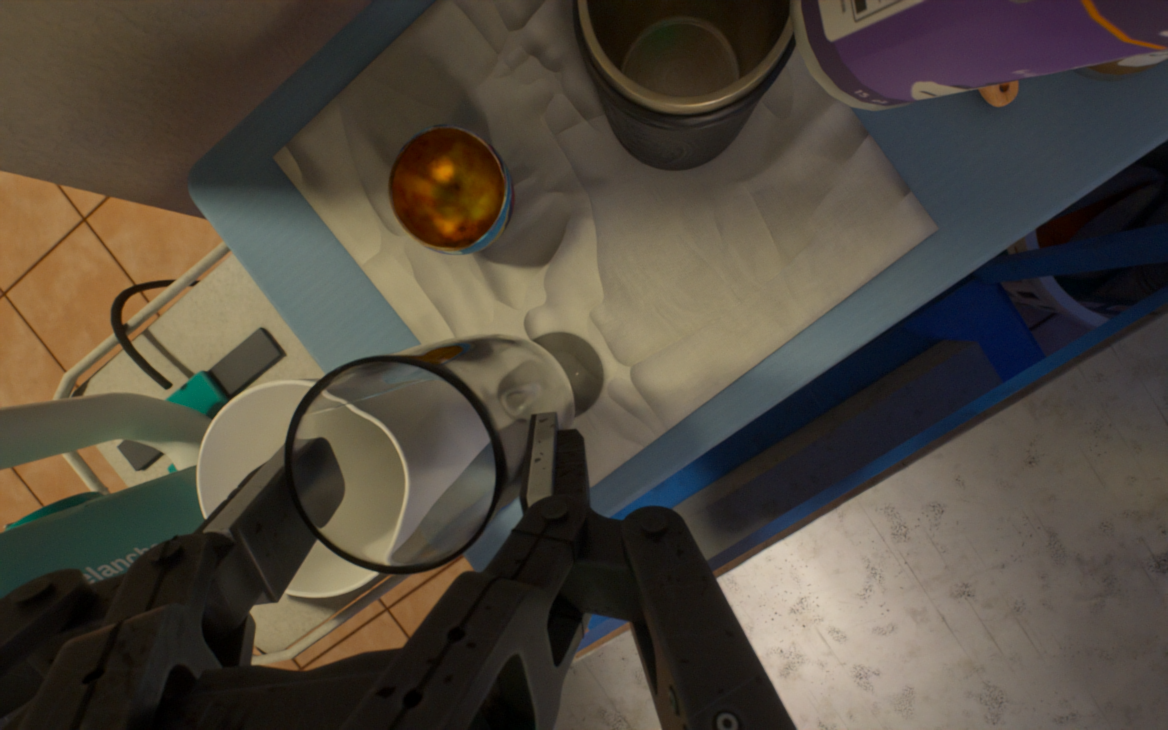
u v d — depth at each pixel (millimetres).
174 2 304
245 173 331
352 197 326
